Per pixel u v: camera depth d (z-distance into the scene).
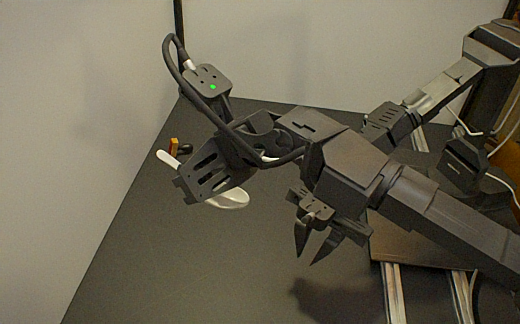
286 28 1.053
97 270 0.727
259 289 0.721
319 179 0.315
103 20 0.666
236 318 0.673
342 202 0.310
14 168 0.483
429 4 0.948
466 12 0.945
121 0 0.722
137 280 0.718
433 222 0.291
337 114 1.190
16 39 0.451
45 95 0.531
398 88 1.127
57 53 0.544
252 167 0.411
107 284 0.706
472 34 0.592
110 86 0.734
